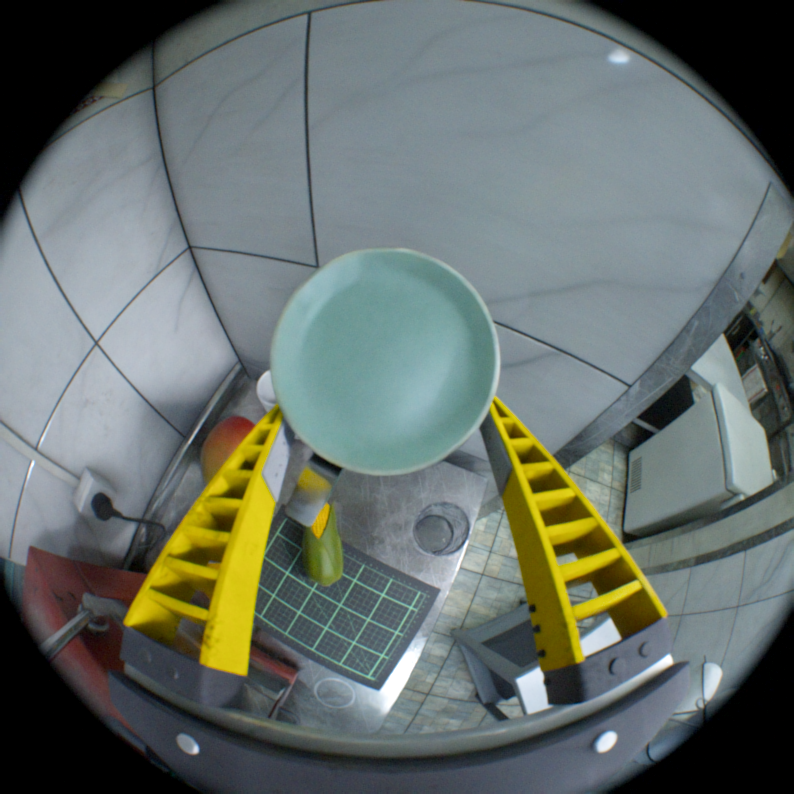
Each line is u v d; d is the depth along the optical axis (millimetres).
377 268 110
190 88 113
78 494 228
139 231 240
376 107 145
